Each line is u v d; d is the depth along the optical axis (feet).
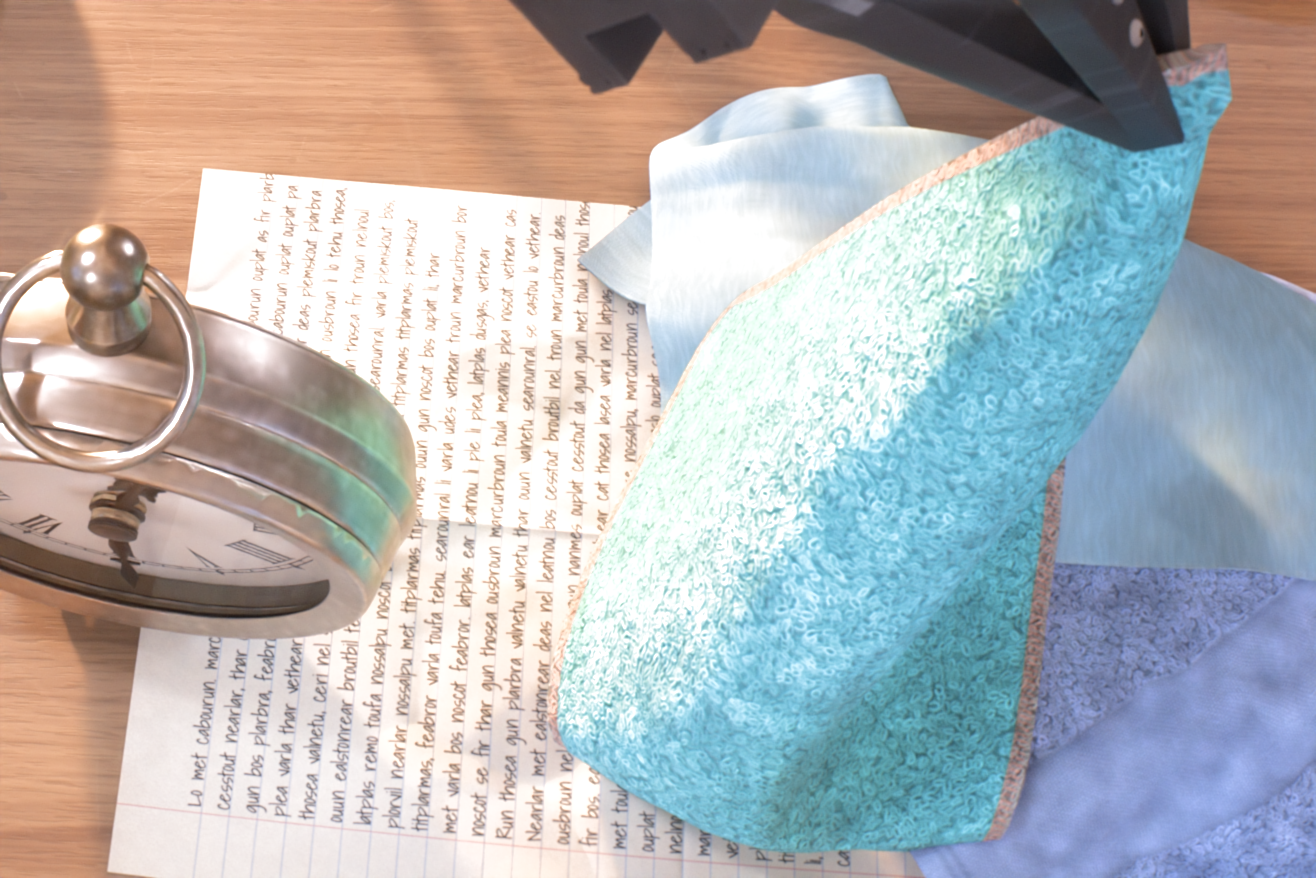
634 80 1.885
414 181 1.837
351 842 1.522
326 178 1.842
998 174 1.114
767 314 1.466
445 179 1.836
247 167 1.852
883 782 1.439
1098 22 0.862
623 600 1.477
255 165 1.853
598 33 0.818
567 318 1.755
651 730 1.415
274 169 1.850
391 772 1.550
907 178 1.709
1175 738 1.384
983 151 1.142
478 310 1.763
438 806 1.534
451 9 1.937
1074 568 1.483
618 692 1.450
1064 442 1.146
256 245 1.807
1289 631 1.409
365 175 1.842
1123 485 1.498
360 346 1.749
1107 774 1.392
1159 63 0.939
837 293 1.299
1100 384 1.110
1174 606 1.437
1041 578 1.470
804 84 1.875
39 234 1.824
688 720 1.373
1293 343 1.536
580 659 1.513
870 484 1.201
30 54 1.930
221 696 1.589
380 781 1.547
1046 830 1.401
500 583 1.629
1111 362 1.094
